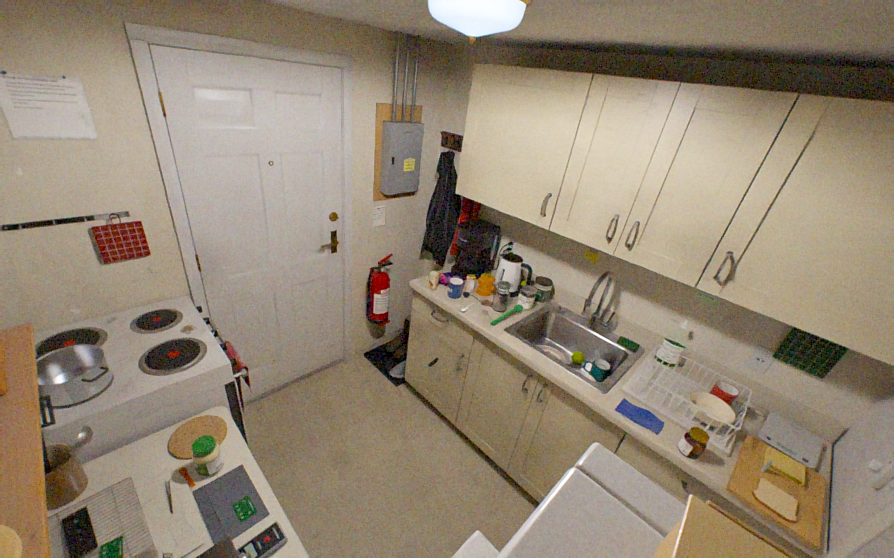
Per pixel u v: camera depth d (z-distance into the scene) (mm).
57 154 1304
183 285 1781
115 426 1246
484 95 1800
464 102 2275
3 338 885
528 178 1748
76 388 1176
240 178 1756
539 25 1186
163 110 1445
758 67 1317
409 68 2117
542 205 1674
